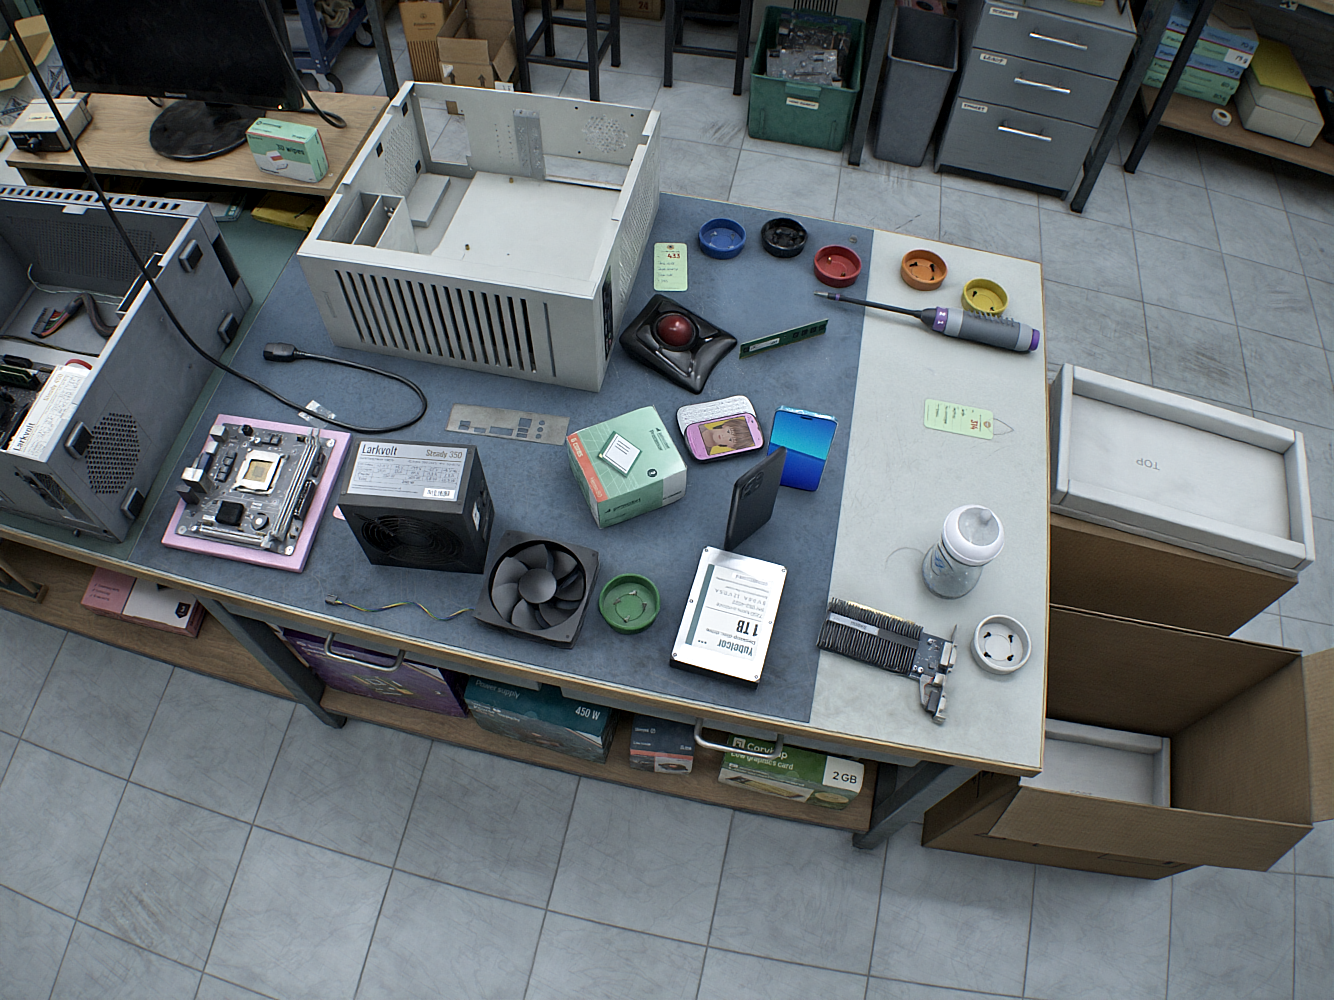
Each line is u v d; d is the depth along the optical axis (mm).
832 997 1532
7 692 1771
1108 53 2138
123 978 1494
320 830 1666
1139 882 1626
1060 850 1521
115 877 1592
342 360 1246
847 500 1158
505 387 1236
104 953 1514
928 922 1600
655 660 1045
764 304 1318
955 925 1596
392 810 1693
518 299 1102
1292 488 1429
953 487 1171
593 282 1088
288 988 1511
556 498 1150
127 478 1095
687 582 1095
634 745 1492
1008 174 2549
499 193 1402
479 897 1616
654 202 1371
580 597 1061
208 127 1319
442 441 1191
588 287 1084
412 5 2585
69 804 1658
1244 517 1420
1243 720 1460
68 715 1755
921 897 1624
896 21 2509
